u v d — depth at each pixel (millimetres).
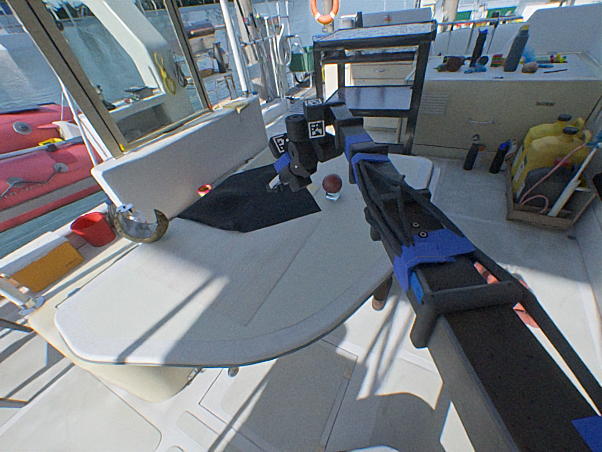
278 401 1093
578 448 109
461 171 2254
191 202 1476
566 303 1289
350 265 681
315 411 1054
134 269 749
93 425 1098
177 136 1315
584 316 1234
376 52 1593
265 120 3565
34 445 1069
